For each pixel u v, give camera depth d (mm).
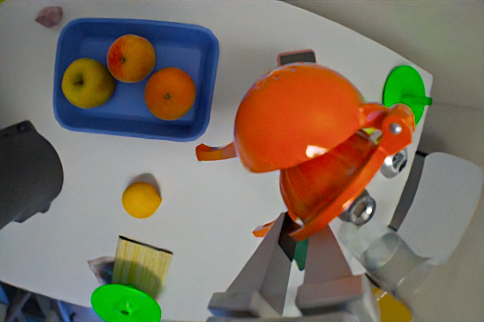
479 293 433
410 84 399
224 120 369
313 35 352
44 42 274
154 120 345
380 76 395
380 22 339
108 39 295
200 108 341
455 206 555
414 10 255
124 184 367
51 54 283
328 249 102
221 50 336
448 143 676
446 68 401
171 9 304
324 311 74
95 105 285
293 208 125
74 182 349
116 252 394
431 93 649
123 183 367
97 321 1332
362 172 91
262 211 428
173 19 309
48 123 312
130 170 363
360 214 387
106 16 287
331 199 103
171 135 317
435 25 265
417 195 684
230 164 391
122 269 404
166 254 408
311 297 78
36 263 376
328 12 374
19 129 295
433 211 623
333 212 95
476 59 292
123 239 392
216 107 361
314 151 95
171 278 439
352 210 363
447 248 552
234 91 358
